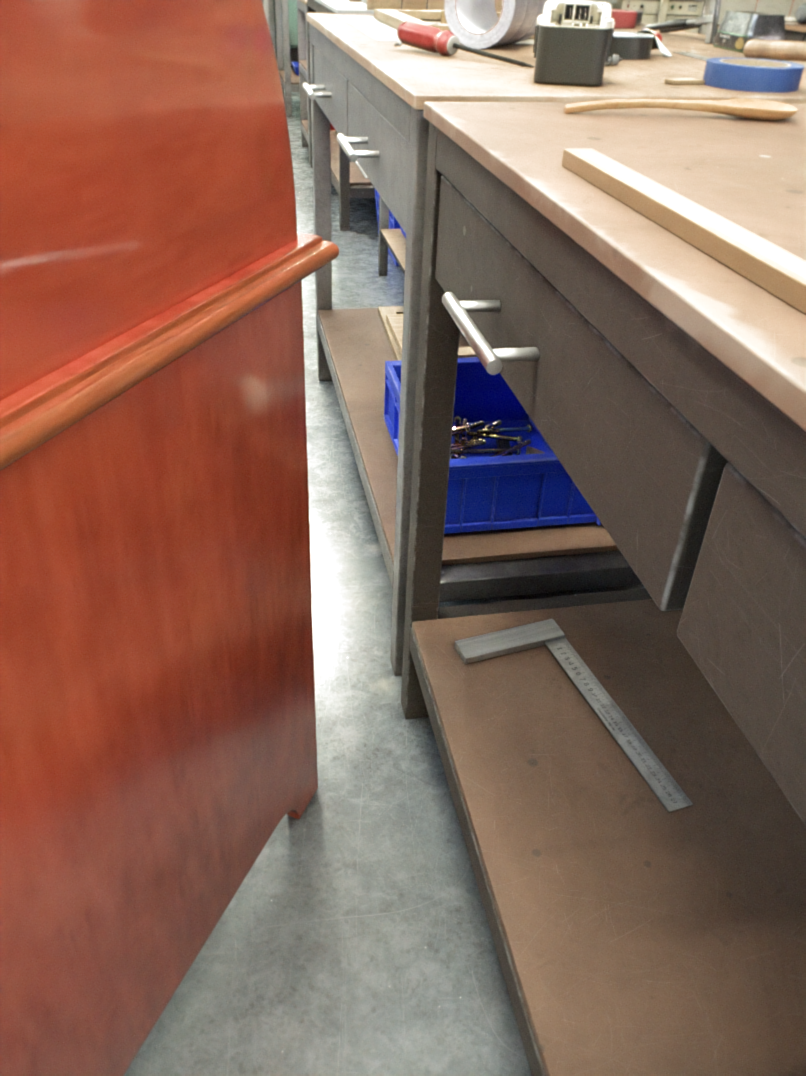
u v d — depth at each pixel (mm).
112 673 653
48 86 461
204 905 925
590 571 1333
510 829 920
